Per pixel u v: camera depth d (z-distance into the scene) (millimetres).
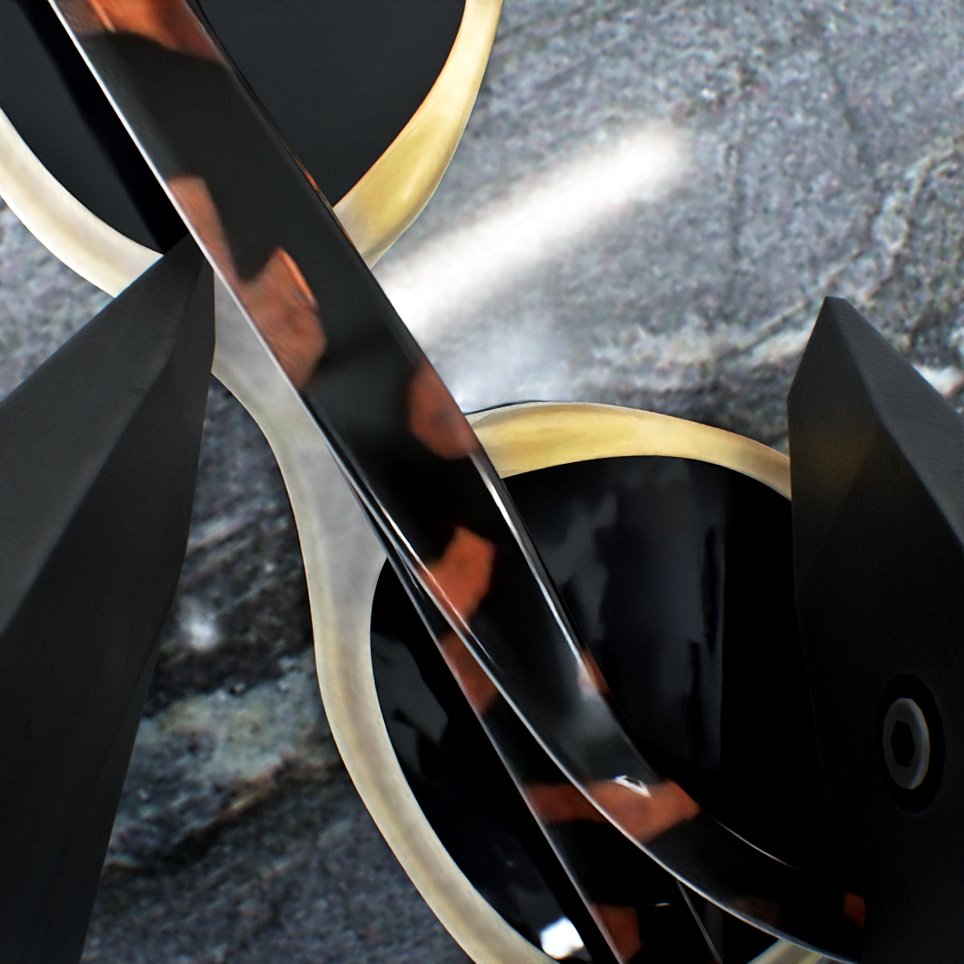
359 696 99
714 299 105
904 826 75
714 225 105
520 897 102
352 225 96
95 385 71
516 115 102
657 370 105
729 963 102
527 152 102
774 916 80
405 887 105
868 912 80
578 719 78
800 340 107
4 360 97
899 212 107
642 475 102
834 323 88
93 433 68
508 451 98
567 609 79
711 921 103
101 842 78
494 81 101
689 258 105
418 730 101
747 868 79
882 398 80
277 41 96
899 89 106
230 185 76
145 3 75
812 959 101
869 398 81
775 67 105
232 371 95
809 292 106
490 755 102
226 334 95
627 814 79
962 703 69
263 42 96
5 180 91
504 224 102
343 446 77
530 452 99
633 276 104
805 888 80
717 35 104
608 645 103
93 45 75
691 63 103
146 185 95
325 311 77
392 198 94
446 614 78
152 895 102
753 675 104
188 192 76
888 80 106
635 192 104
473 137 101
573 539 102
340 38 96
